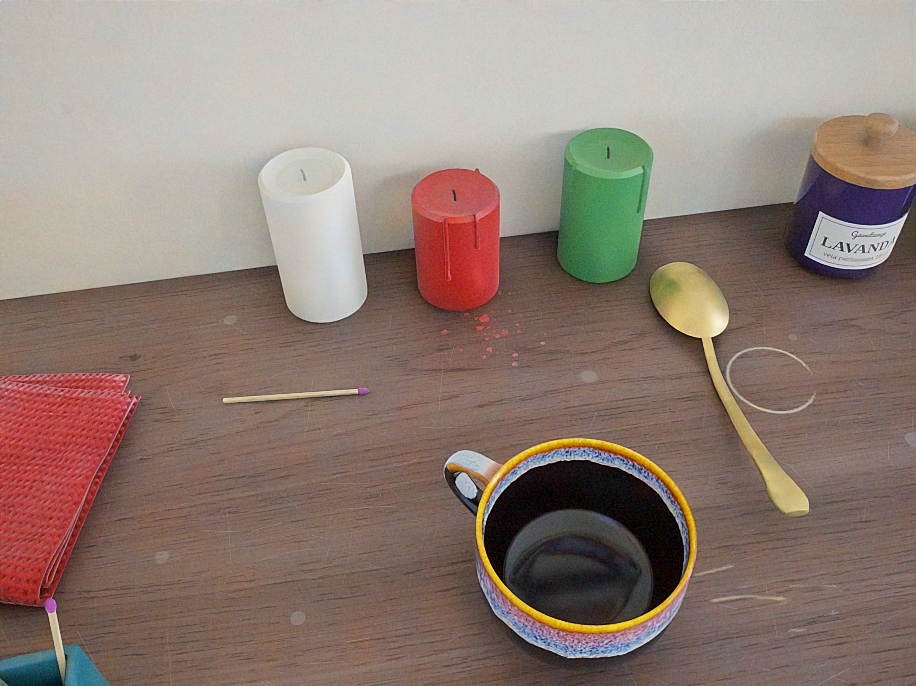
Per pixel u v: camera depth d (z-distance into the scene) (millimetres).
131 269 631
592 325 593
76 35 500
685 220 670
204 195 595
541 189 638
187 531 488
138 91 532
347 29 524
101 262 622
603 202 568
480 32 539
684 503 406
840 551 466
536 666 428
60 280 628
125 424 542
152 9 496
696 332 569
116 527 491
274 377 568
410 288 624
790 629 437
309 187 539
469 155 606
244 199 603
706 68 584
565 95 582
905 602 444
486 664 429
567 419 536
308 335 594
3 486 501
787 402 540
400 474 511
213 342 592
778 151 646
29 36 496
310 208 528
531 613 371
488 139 598
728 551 469
